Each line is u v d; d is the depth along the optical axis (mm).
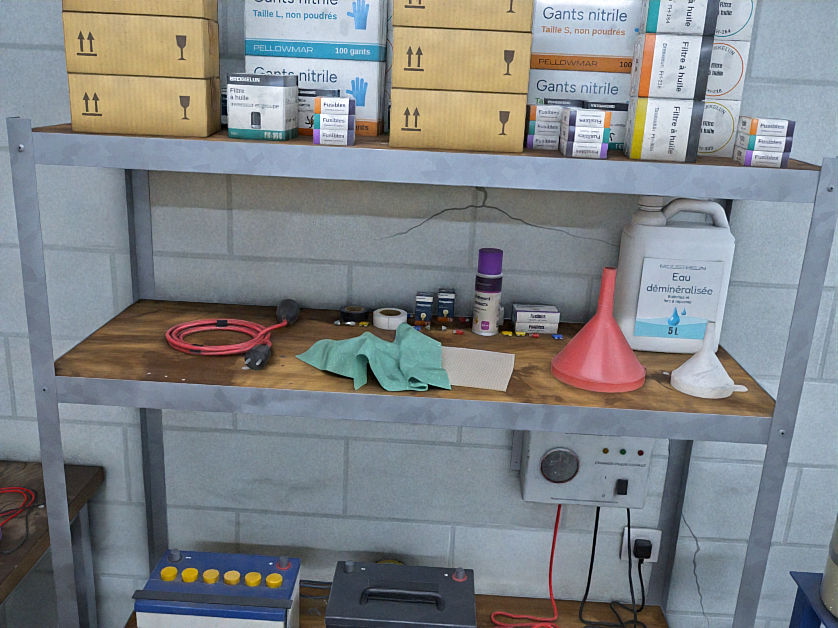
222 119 1376
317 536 1845
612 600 1861
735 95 1238
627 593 1853
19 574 1453
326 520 1831
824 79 1503
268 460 1792
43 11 1528
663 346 1494
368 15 1292
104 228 1650
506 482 1782
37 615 1945
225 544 1862
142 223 1641
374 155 1138
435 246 1630
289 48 1325
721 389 1295
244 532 1850
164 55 1164
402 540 1838
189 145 1146
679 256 1443
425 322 1593
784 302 1633
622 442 1638
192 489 1822
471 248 1628
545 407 1241
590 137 1150
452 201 1602
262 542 1856
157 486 1822
